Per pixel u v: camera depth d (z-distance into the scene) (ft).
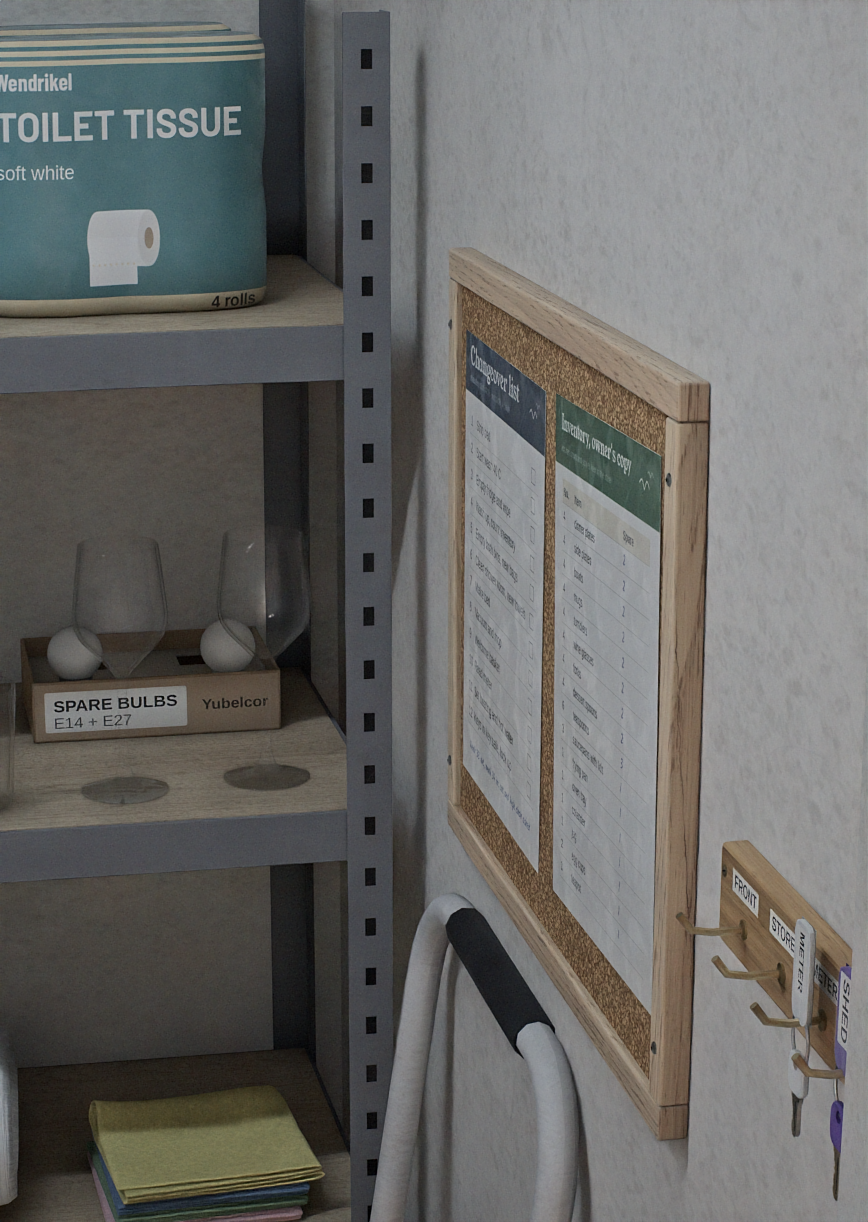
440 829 6.679
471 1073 6.472
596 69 4.932
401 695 7.078
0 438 7.641
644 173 4.675
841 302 3.774
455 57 6.061
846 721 3.849
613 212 4.880
